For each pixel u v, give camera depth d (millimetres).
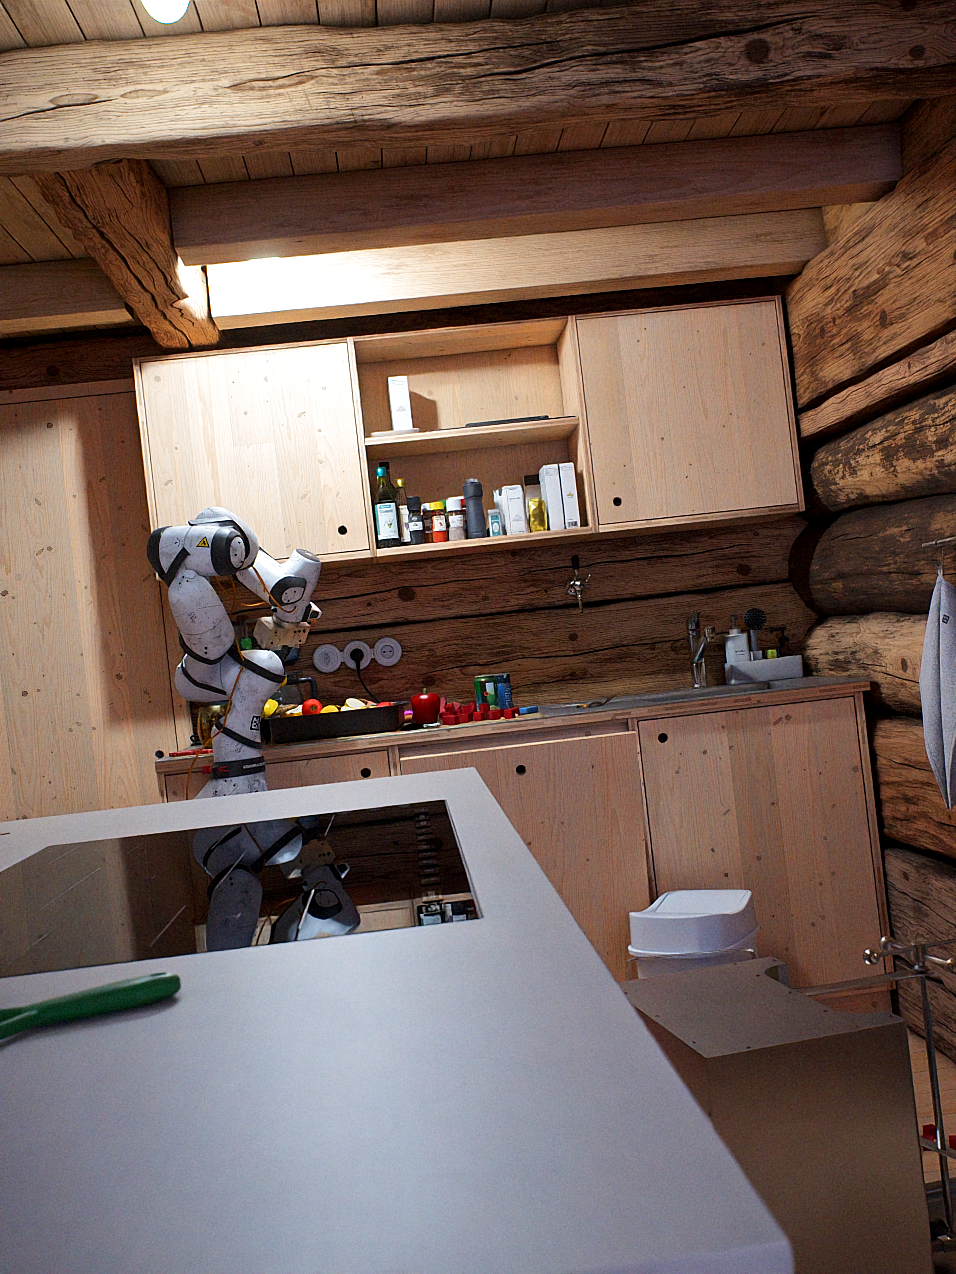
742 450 3763
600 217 3006
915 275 2883
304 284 3475
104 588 3936
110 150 2228
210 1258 444
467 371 4016
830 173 2975
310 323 4009
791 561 4045
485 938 887
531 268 3508
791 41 2264
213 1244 455
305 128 2234
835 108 2867
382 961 853
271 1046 688
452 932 917
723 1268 408
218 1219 476
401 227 2921
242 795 2138
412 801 1771
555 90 2237
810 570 3878
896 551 3199
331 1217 466
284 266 3473
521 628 4026
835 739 3459
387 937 925
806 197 3032
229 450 3684
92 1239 470
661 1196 454
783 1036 1898
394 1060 640
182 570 2859
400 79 2226
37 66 2191
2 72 2190
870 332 3167
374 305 3523
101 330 3970
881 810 3474
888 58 2276
